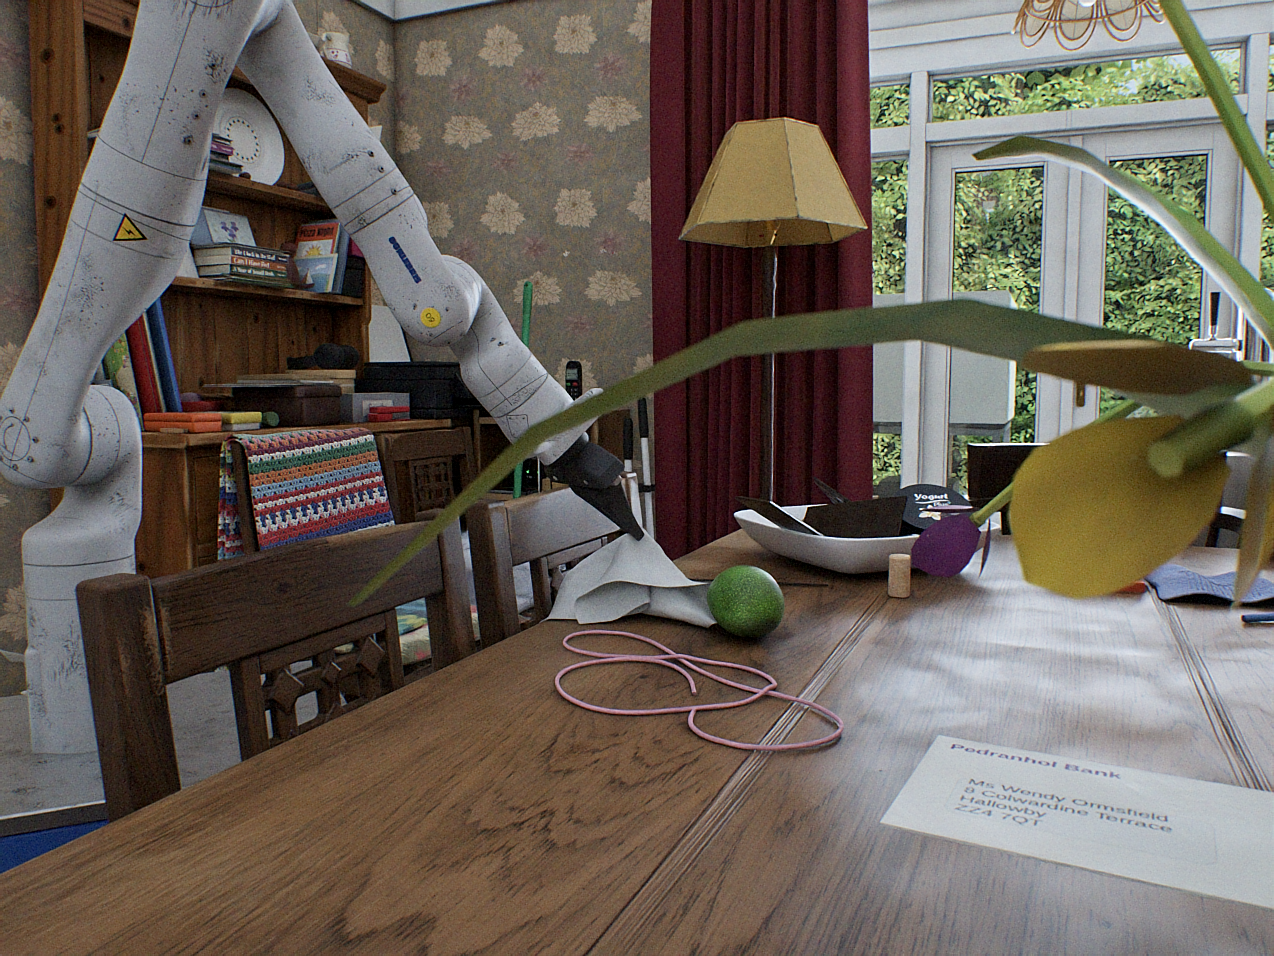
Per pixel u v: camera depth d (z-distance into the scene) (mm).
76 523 843
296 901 445
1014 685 769
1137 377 143
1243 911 434
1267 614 963
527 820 531
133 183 750
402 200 828
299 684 731
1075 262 3693
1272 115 3344
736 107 2571
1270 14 3319
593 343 2980
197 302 2444
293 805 547
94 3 1995
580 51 2913
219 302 2510
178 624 630
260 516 1959
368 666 805
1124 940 413
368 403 2546
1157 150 3556
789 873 473
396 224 826
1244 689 753
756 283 2586
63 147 2000
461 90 3094
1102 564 147
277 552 718
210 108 754
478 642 2030
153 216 765
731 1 2571
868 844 501
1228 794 404
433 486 2526
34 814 724
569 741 648
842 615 1000
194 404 2189
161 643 618
